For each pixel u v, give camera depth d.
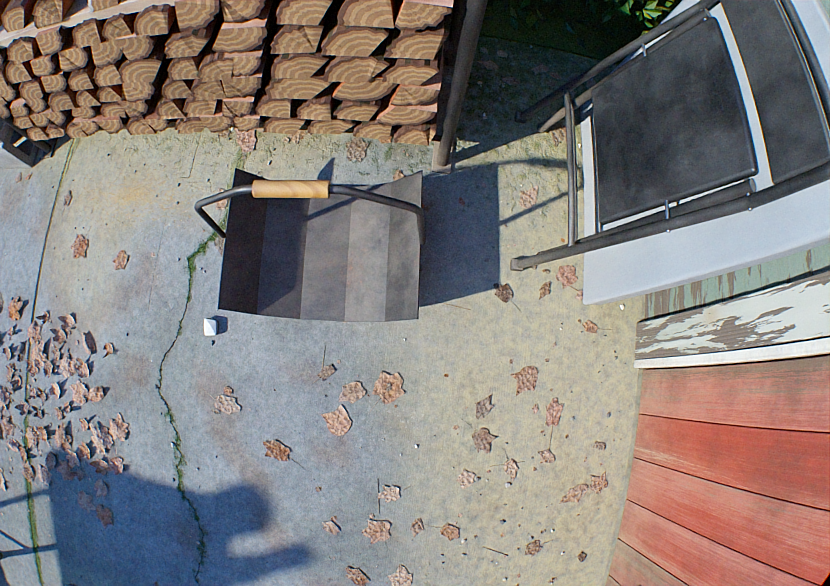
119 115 0.983
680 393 0.882
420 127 0.990
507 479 1.052
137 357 1.095
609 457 1.060
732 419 0.673
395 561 1.011
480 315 1.124
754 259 0.567
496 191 1.181
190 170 1.188
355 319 1.069
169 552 0.997
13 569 0.932
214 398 1.081
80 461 1.034
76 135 1.064
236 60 0.768
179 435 1.061
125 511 1.013
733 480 0.619
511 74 1.249
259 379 1.091
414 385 1.094
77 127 1.018
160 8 0.597
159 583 0.975
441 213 1.169
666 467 0.875
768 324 0.592
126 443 1.051
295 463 1.056
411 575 1.002
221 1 0.606
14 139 1.185
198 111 0.970
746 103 0.569
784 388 0.540
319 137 1.205
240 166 1.190
